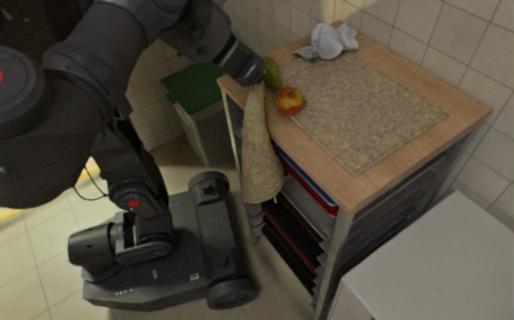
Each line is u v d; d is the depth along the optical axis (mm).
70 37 319
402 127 698
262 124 690
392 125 703
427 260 783
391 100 747
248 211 1334
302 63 850
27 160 261
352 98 761
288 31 1218
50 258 1625
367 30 909
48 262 1614
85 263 1277
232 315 1405
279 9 1198
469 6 664
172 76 1653
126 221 1368
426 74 795
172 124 1960
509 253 778
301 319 1375
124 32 343
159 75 1706
